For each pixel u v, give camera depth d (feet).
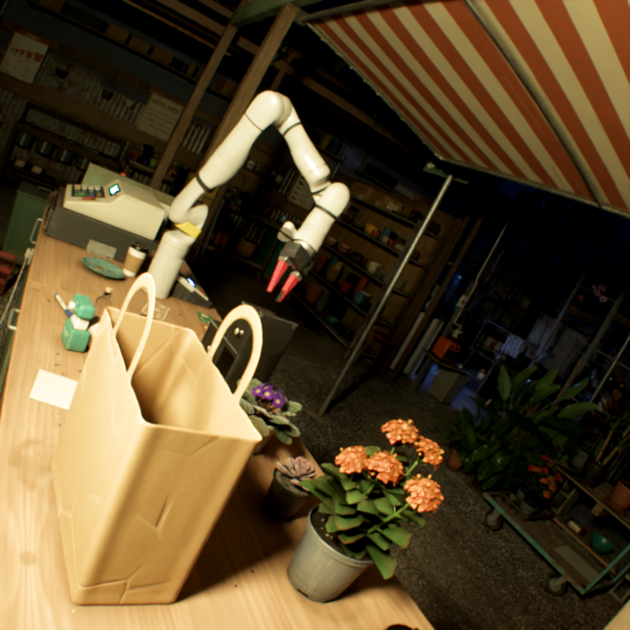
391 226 21.330
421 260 19.257
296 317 21.026
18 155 19.691
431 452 2.141
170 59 19.475
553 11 3.795
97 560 1.508
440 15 5.086
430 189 29.422
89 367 1.968
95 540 1.486
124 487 1.433
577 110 4.963
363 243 22.596
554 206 16.643
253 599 2.032
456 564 8.827
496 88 5.763
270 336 3.602
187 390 2.133
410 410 16.682
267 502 2.684
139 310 4.548
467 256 32.956
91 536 1.515
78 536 1.630
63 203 5.353
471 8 4.501
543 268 31.775
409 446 13.536
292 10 7.406
